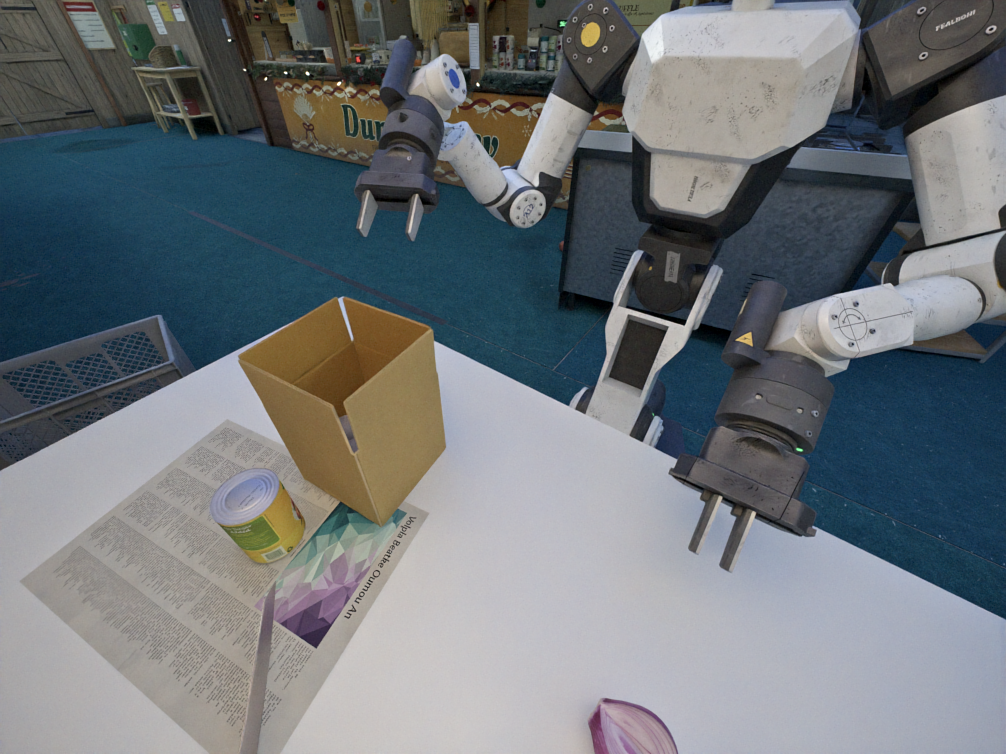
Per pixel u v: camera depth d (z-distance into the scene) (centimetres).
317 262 286.4
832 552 50.4
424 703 39.7
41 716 39.4
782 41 48.3
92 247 313.0
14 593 48.2
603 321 223.6
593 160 175.7
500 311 233.1
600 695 40.0
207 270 279.4
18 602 47.4
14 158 548.4
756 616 45.1
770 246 162.8
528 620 45.2
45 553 51.9
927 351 195.2
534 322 223.9
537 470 60.5
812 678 40.8
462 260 285.3
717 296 184.3
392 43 579.6
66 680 41.6
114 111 716.5
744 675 41.1
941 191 47.4
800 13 47.7
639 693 40.1
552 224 334.8
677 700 39.6
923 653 42.3
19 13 599.6
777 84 49.8
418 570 49.5
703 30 52.4
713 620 44.9
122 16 648.6
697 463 39.2
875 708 38.9
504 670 41.7
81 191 426.7
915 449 153.7
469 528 53.6
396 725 38.5
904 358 195.2
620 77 65.3
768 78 50.0
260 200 394.5
